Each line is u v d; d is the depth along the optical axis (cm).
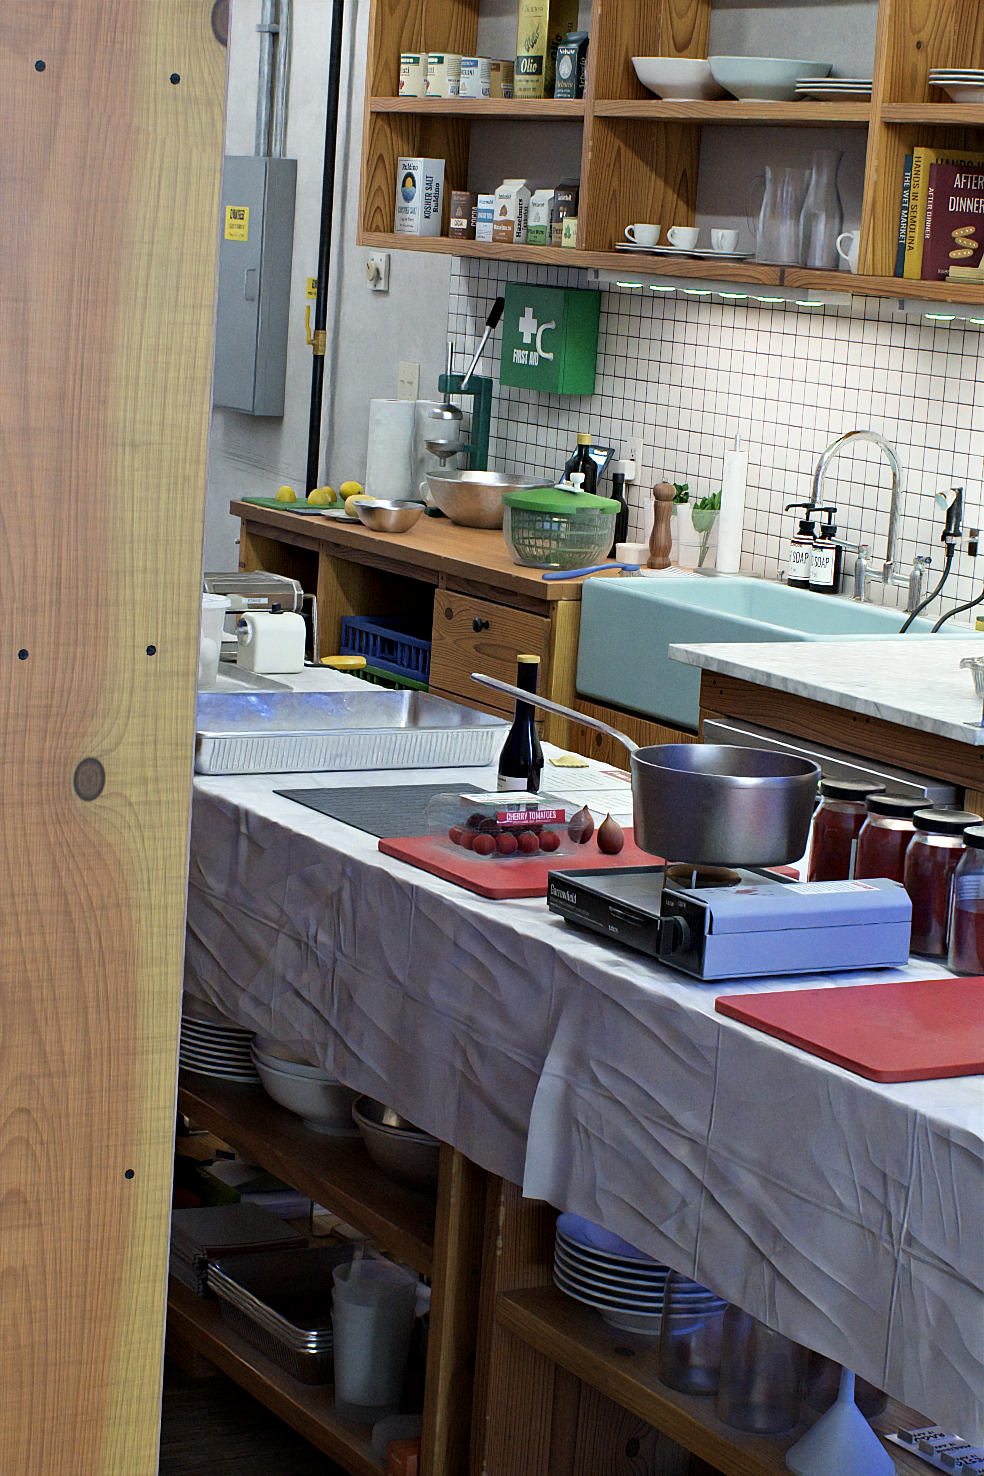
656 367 798.2
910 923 366.1
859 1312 318.0
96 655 241.1
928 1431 354.7
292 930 425.1
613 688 710.7
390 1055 402.3
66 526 238.2
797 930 358.5
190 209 238.8
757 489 761.5
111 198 235.6
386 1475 414.8
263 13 972.9
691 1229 343.6
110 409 238.4
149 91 235.7
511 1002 376.6
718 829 367.4
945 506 684.5
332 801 445.7
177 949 248.5
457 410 855.6
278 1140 448.1
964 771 559.0
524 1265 393.3
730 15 766.8
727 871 376.9
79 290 235.6
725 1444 349.2
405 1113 398.1
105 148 234.8
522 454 855.6
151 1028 248.6
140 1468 254.6
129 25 234.1
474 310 876.0
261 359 971.5
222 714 491.3
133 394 239.1
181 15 235.9
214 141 238.8
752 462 763.0
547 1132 366.5
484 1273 394.0
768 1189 331.2
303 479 967.8
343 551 812.5
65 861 242.7
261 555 864.6
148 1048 248.7
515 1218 391.5
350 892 412.3
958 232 667.0
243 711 493.1
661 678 693.8
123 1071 248.0
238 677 546.4
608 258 757.7
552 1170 366.6
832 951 361.3
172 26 235.7
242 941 437.2
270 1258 473.4
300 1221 517.7
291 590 575.8
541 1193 367.6
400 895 400.6
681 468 789.5
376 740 470.9
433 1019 392.1
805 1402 361.8
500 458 865.7
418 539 793.2
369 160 861.7
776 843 369.6
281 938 427.6
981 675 579.7
